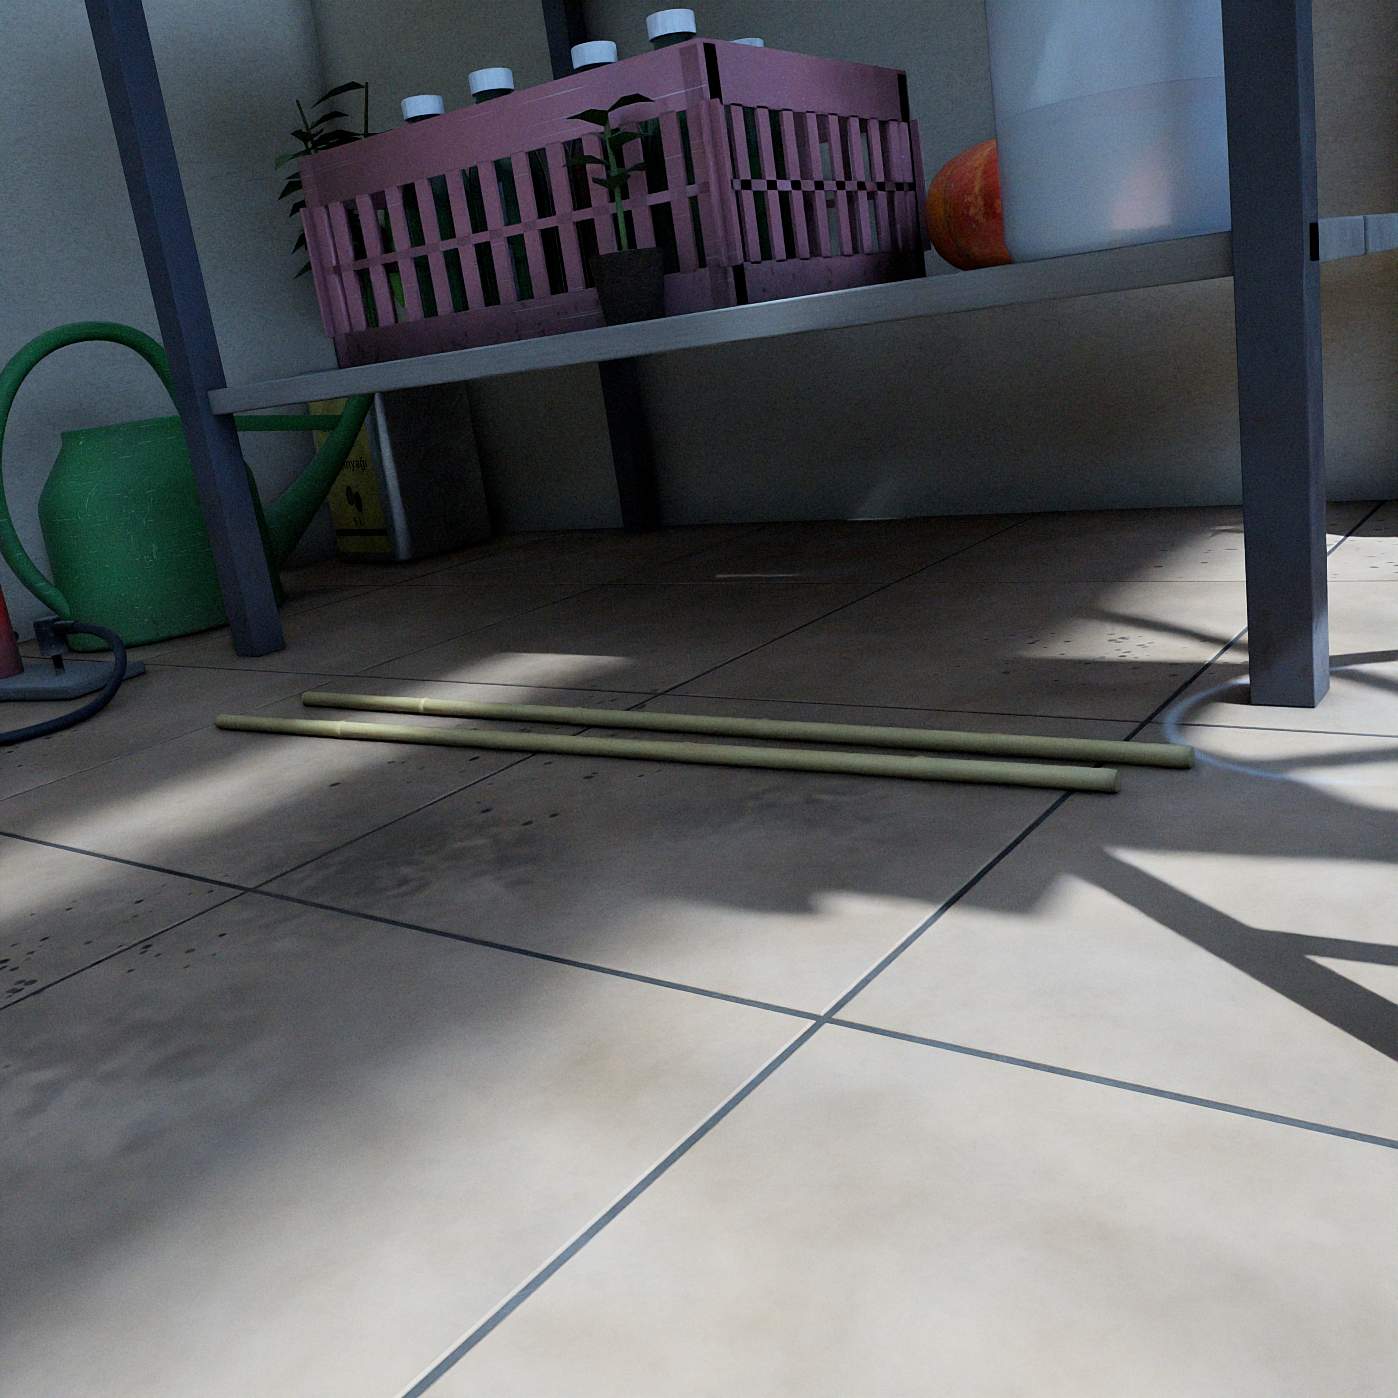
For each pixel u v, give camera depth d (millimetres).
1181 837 507
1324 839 487
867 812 579
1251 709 637
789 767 644
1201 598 860
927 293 689
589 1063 408
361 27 1606
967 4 1180
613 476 1579
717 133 861
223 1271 334
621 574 1266
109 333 1255
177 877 623
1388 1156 314
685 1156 355
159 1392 296
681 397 1488
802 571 1150
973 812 561
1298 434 595
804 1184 336
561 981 464
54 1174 389
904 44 1224
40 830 726
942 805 574
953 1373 270
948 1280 296
